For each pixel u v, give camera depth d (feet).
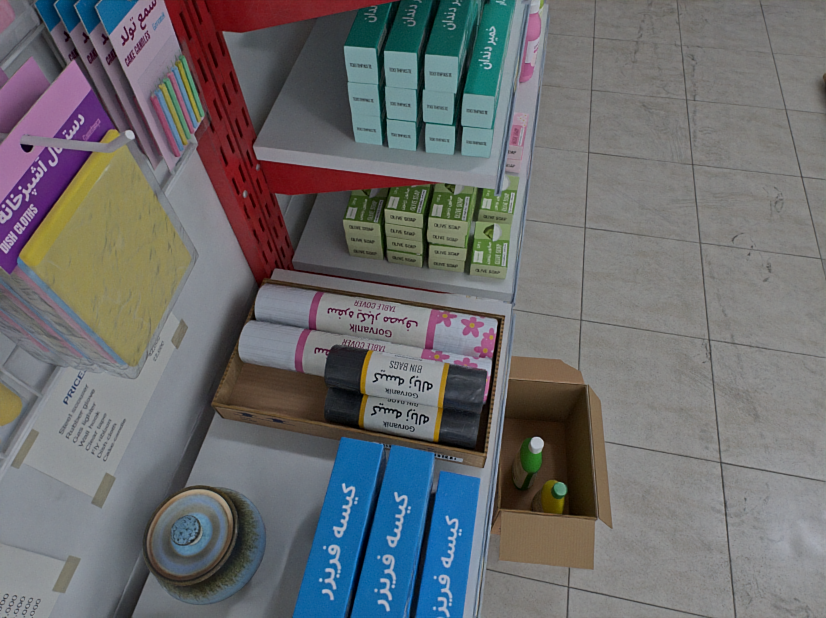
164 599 2.063
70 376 1.663
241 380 2.506
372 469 1.892
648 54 8.532
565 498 5.015
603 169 7.247
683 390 5.568
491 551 4.823
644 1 9.311
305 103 2.555
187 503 1.919
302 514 2.211
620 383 5.628
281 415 2.282
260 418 2.333
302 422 2.264
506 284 2.973
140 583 2.241
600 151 7.426
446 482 2.061
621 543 4.826
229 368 2.408
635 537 4.848
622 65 8.404
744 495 5.009
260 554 1.998
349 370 2.160
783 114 7.714
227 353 2.700
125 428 1.973
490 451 2.324
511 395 4.979
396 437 2.217
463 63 2.230
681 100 7.932
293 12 1.880
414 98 2.142
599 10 9.207
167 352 2.165
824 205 6.807
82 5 1.240
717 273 6.313
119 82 1.410
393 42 2.020
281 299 2.505
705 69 8.292
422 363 2.165
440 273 3.025
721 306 6.078
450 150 2.320
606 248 6.554
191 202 2.178
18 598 1.595
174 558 1.828
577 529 4.089
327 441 2.369
